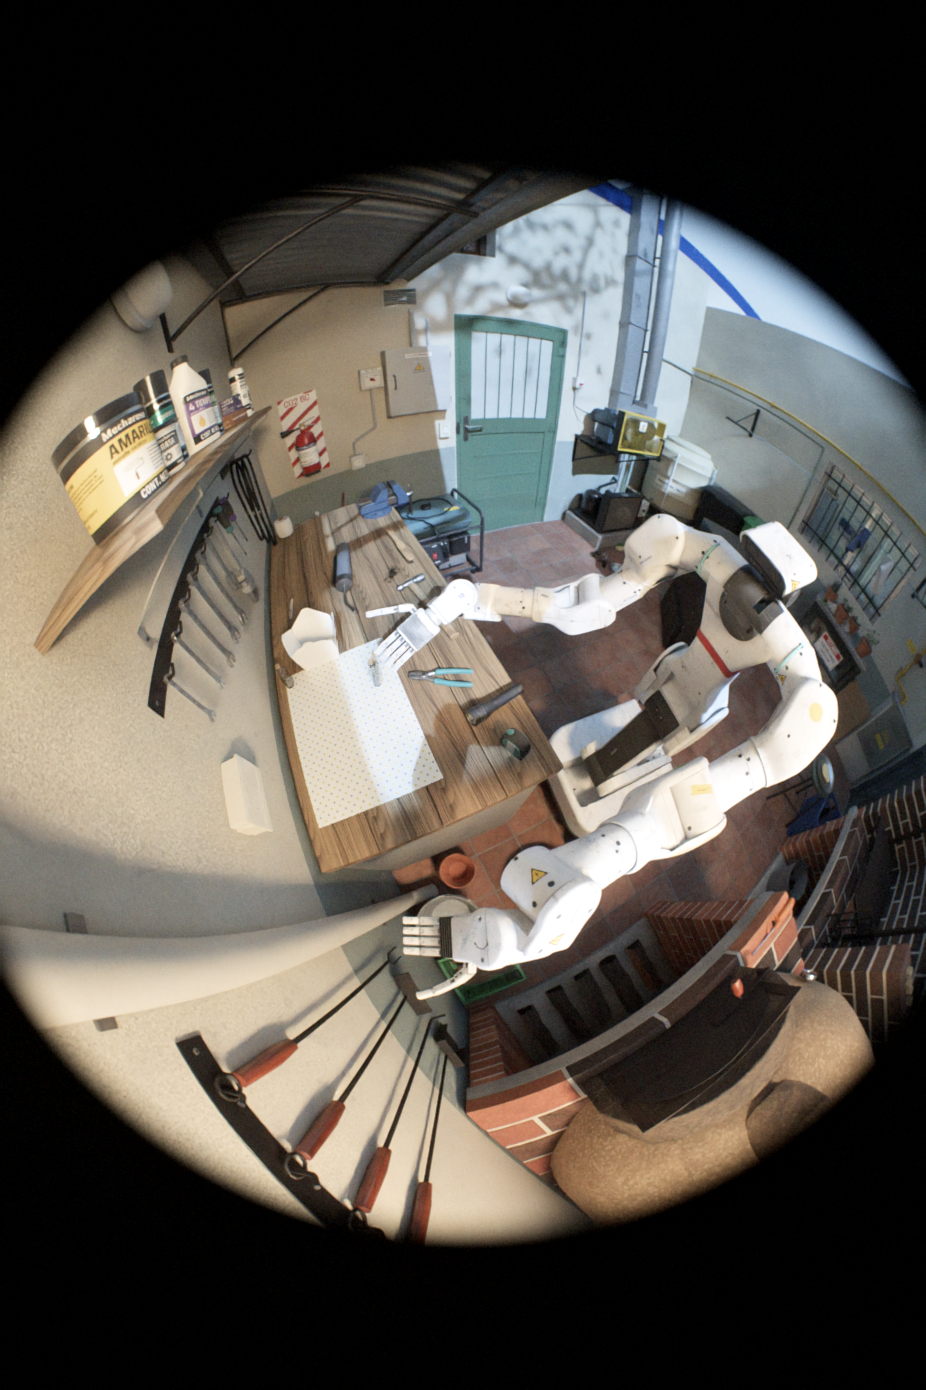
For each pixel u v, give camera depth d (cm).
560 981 109.5
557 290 67.4
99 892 9.3
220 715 51.8
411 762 78.0
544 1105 27.4
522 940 28.7
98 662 18.7
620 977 100.3
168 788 28.7
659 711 78.4
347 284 40.5
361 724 82.7
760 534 30.0
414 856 110.7
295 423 120.8
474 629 98.0
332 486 174.2
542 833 151.4
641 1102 15.6
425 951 43.9
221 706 53.4
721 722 179.4
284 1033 19.8
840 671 143.4
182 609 40.5
